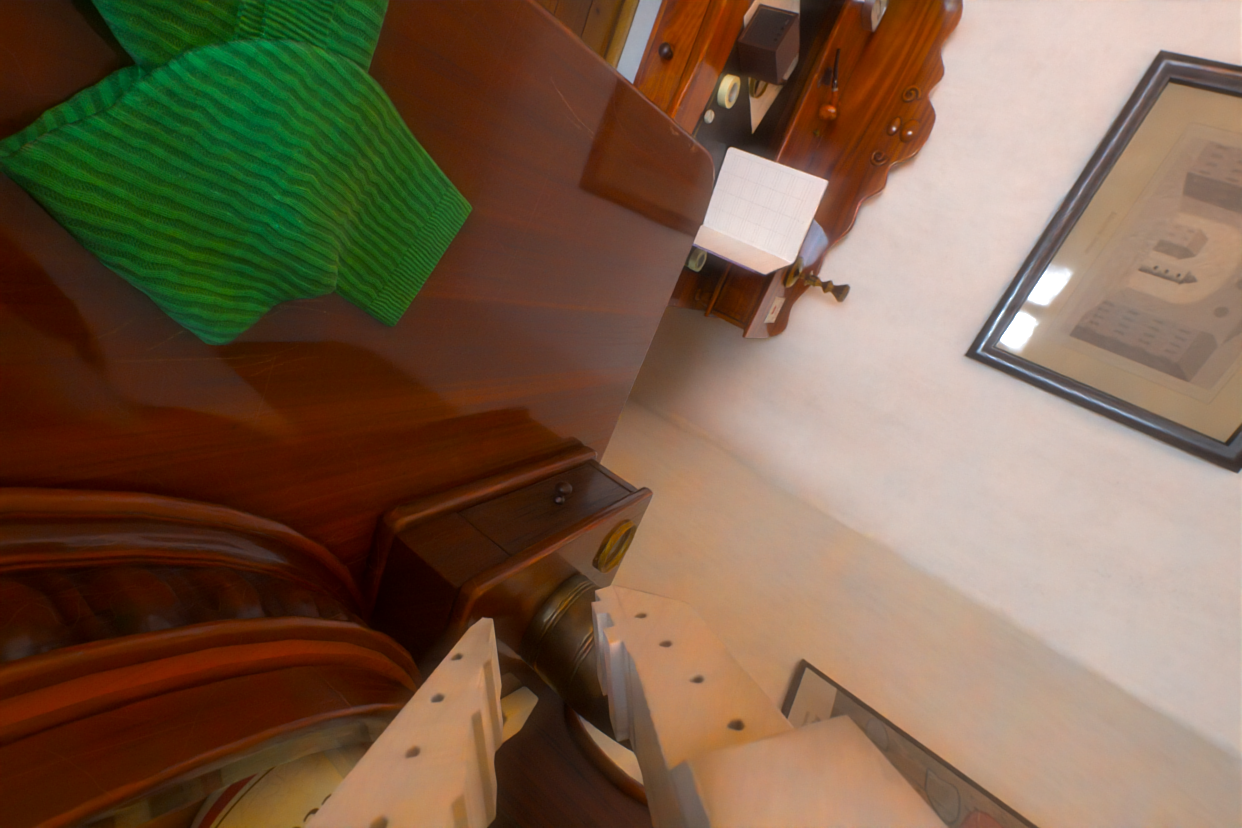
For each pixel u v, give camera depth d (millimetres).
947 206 1446
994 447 1464
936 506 1549
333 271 263
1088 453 1369
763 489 1662
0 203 182
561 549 469
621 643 87
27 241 191
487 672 86
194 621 237
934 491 1546
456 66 289
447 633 394
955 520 1530
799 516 1580
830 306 1619
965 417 1487
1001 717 1061
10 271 191
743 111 1202
